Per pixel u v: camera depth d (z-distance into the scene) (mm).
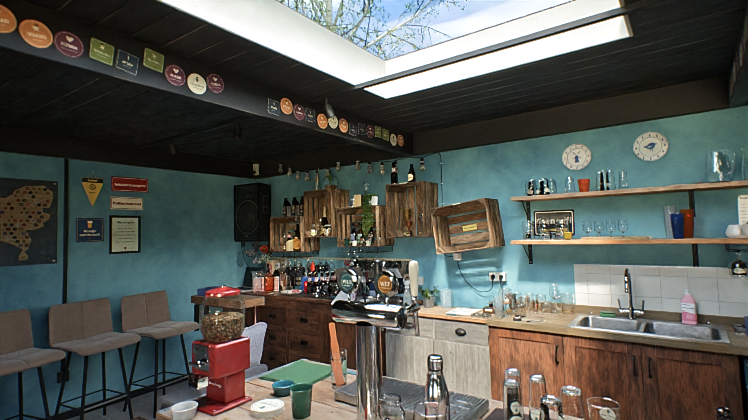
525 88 2918
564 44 2342
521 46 2477
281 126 3745
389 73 3011
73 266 3914
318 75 2573
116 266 4198
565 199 3372
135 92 2808
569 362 2794
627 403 2613
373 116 3504
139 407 4013
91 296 4017
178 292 4683
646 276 3046
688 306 2834
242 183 5428
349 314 1352
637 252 3087
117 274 4202
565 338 2811
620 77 2770
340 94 2836
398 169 4290
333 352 1683
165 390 4428
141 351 4349
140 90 2772
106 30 1962
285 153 4983
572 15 2324
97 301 3871
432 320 3581
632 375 2594
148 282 4433
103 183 4144
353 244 4232
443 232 3816
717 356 2372
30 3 1745
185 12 1822
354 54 2744
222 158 5154
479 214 3752
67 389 3841
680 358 2463
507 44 2169
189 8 1826
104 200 4143
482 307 3744
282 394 1591
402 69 2948
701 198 2889
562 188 3387
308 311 4629
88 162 4052
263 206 5101
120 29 1971
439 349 3513
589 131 3287
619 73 2700
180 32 2006
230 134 3996
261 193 5066
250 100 2587
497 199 3659
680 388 2468
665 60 2519
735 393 2328
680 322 2891
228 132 3919
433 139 4011
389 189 4020
